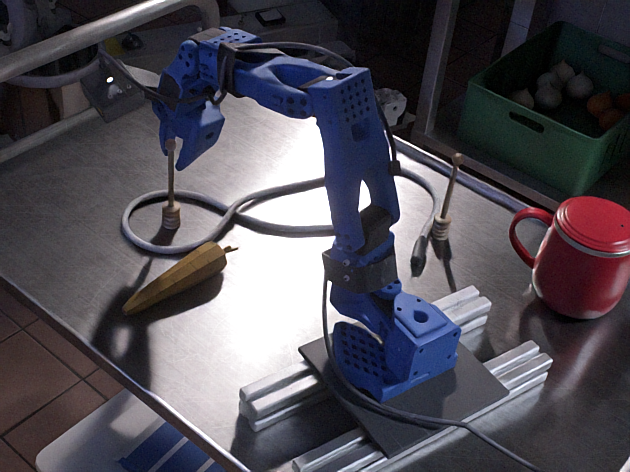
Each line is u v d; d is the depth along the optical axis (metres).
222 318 0.872
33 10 1.756
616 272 0.857
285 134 1.122
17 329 1.958
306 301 0.899
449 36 2.145
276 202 1.017
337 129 0.691
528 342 0.836
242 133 1.116
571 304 0.884
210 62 0.763
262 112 1.156
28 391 1.832
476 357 0.859
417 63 2.998
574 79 2.464
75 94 1.796
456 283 0.937
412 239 0.986
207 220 0.983
